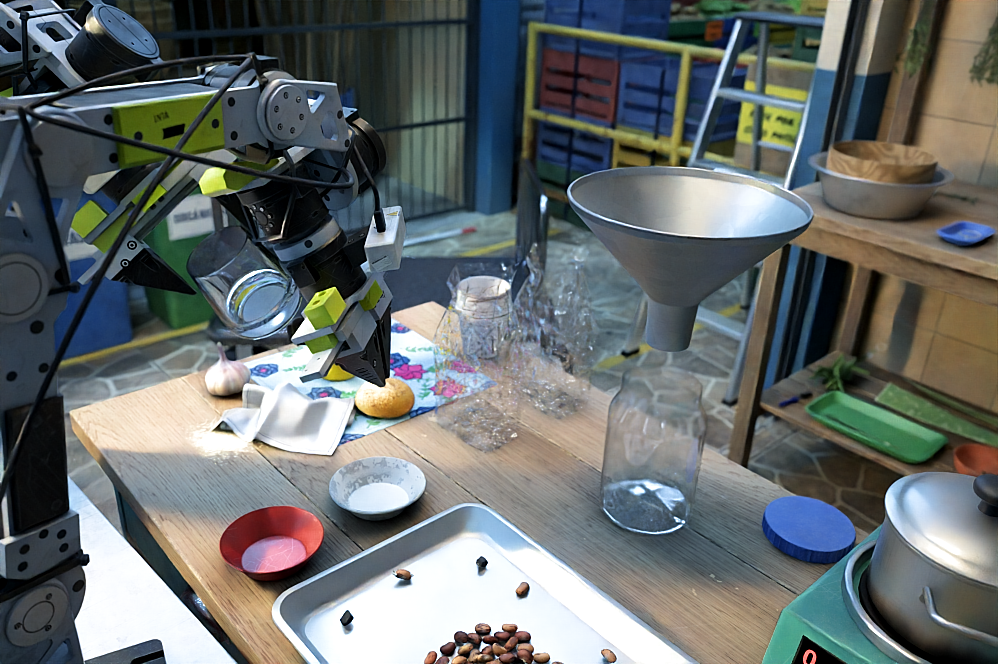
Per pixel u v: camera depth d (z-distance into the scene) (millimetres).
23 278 487
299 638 708
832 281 2572
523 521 896
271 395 1028
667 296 778
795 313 2611
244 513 891
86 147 500
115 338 3020
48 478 541
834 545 855
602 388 2889
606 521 901
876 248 1890
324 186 550
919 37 2211
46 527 547
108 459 970
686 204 865
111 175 708
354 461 940
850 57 2238
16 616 541
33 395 523
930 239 1807
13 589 538
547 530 884
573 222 4476
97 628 737
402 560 827
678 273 730
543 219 2514
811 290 2553
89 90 563
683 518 911
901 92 2282
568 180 4411
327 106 669
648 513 916
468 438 1038
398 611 771
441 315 1362
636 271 762
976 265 1704
